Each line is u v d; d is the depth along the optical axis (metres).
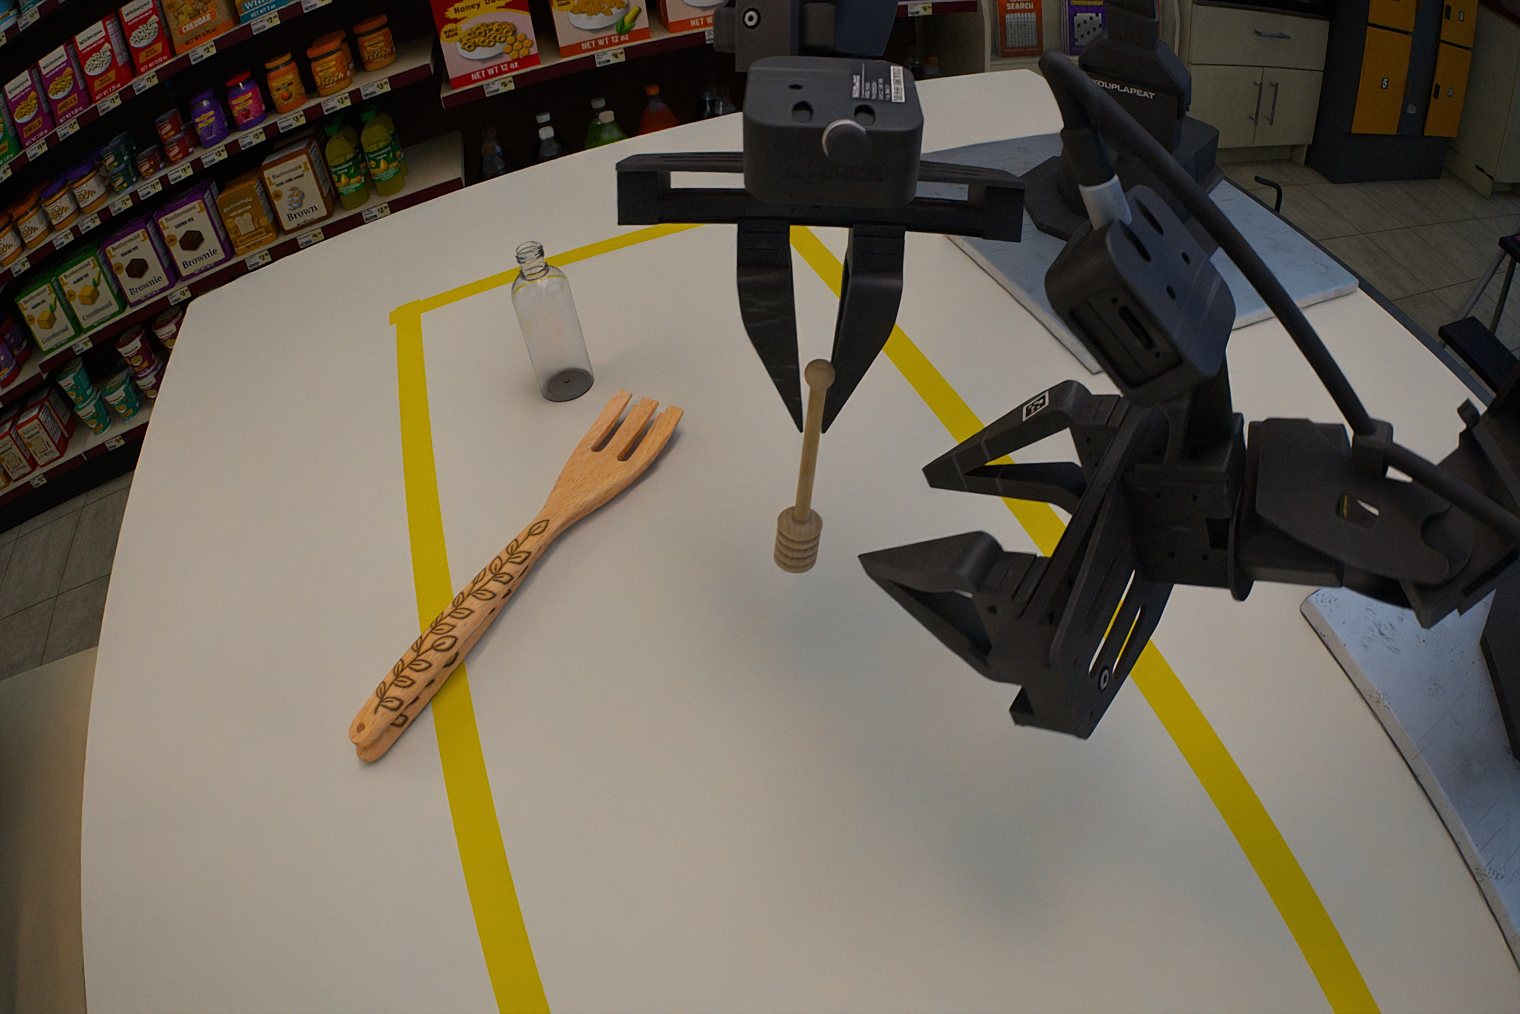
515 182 0.912
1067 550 0.254
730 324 0.667
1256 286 0.180
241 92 1.350
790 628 0.473
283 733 0.451
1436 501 0.172
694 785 0.415
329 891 0.382
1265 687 0.405
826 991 0.337
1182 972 0.313
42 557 1.652
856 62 0.222
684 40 1.592
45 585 1.580
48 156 1.423
